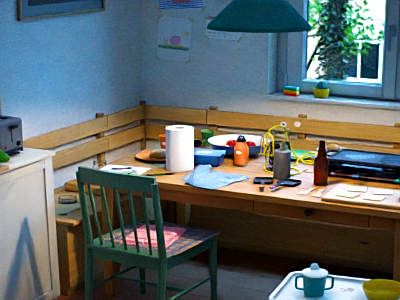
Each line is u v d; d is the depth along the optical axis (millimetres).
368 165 4007
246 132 5257
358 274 4671
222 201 3959
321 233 4765
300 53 5077
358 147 4924
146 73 5436
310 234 4796
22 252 3924
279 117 5080
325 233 4755
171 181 3994
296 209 3811
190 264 4828
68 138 4796
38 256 4035
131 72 5354
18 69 4416
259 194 3789
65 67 4761
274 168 4016
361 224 3700
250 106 5197
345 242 4719
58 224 4275
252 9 3378
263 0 3398
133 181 3659
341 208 3638
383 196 3675
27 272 3978
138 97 5469
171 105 5424
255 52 5085
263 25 3339
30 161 3848
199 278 4622
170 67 5352
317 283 2669
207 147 4659
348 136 4931
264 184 3946
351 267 4774
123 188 3689
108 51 5101
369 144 4946
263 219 4895
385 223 3651
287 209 3830
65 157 4798
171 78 5371
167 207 5103
